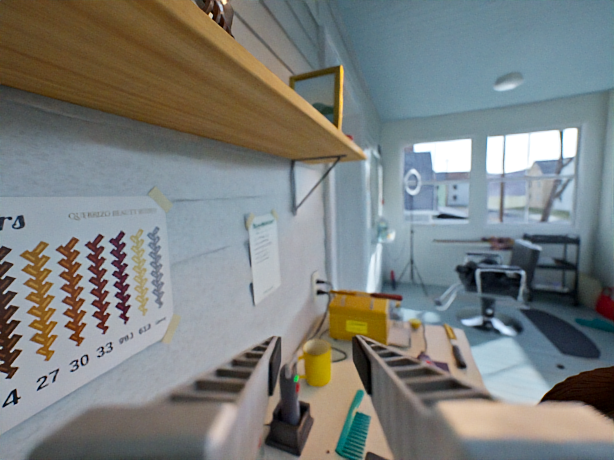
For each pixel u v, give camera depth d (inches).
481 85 103.01
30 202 10.16
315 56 42.70
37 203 10.34
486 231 141.38
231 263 22.24
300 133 18.71
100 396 12.77
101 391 12.82
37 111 10.68
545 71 93.64
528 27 67.21
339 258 86.42
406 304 127.92
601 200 122.61
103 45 7.20
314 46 42.28
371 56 77.26
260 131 17.61
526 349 89.78
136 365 14.44
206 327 19.42
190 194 17.70
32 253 10.23
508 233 137.74
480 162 138.81
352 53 72.27
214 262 20.35
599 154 122.14
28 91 10.02
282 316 31.21
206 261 19.57
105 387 12.99
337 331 36.17
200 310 18.54
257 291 25.65
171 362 16.44
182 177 17.19
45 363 10.65
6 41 6.99
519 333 99.32
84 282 11.82
